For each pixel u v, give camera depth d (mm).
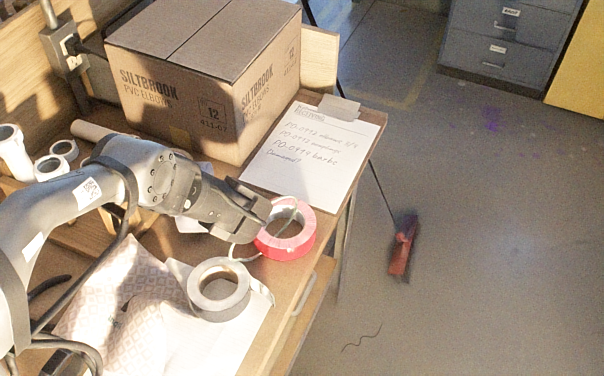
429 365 1657
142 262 851
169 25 1001
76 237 907
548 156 2315
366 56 2796
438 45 2883
